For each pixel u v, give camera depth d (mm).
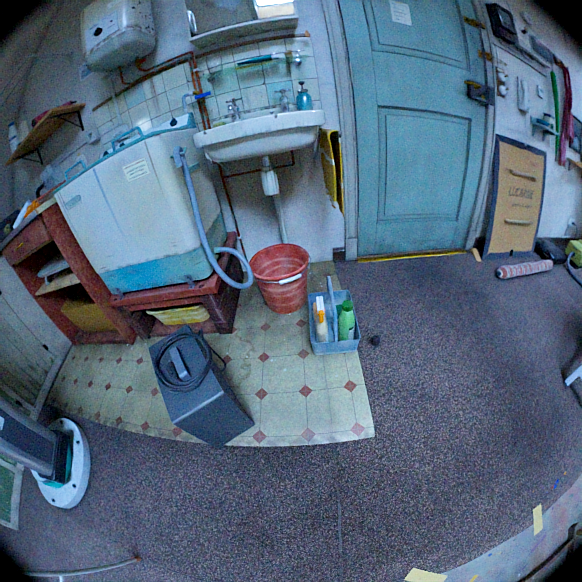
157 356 594
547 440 364
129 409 785
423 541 323
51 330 980
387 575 266
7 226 556
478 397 617
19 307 738
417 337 876
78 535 286
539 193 857
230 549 391
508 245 1099
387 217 1181
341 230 1231
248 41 566
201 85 695
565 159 626
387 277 1183
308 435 667
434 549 287
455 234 1216
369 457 579
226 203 1113
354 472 553
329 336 955
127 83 578
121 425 725
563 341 605
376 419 669
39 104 467
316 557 361
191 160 719
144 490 527
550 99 395
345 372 822
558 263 972
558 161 680
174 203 645
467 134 797
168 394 522
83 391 855
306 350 924
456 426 571
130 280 846
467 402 619
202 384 538
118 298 901
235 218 1174
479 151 837
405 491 468
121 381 899
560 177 754
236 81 701
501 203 956
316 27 524
